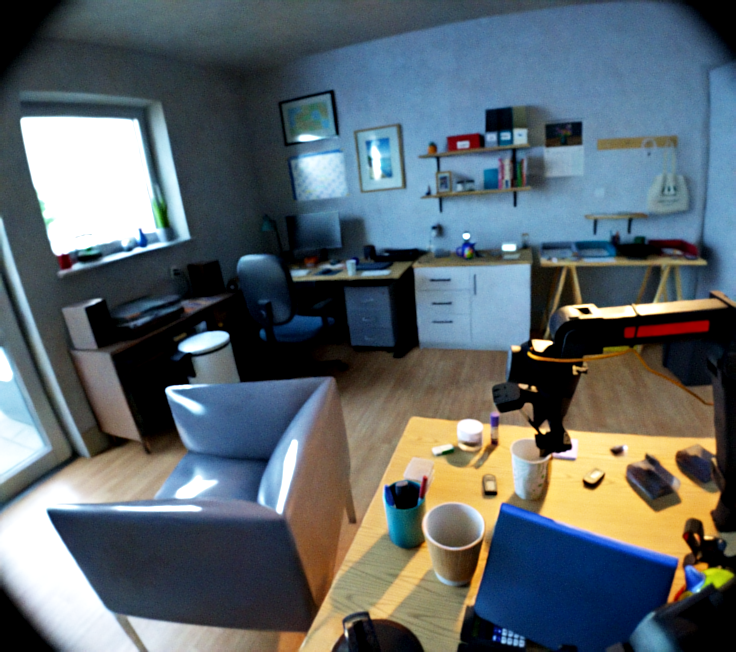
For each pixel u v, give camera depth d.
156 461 2.271
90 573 0.979
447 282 3.091
